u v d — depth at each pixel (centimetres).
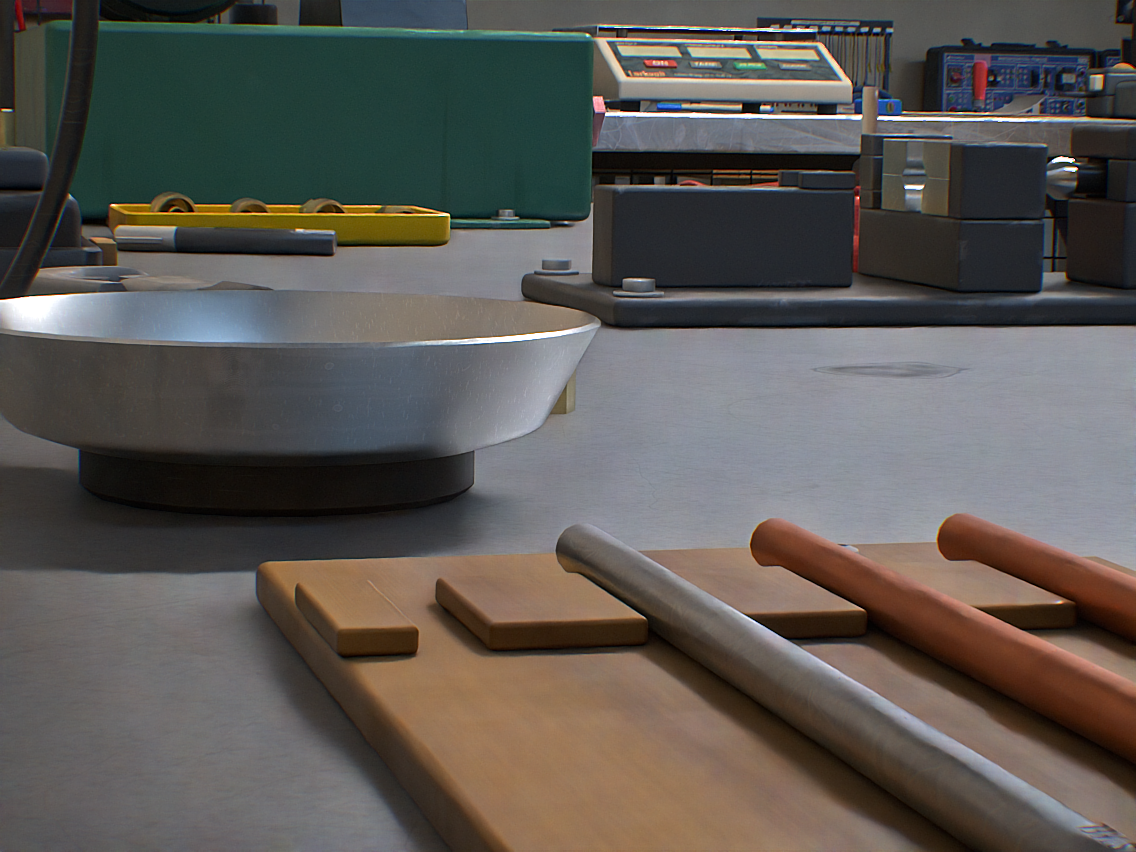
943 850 29.5
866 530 56.6
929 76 1128.2
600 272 113.2
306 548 53.1
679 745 34.1
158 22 181.1
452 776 32.3
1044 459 68.5
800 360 93.9
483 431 57.1
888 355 96.3
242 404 54.3
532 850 29.2
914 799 30.4
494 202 188.0
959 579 43.9
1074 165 117.0
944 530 47.6
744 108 304.0
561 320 63.7
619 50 278.2
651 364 91.6
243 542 53.7
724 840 29.7
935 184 114.4
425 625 41.6
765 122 272.3
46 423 56.7
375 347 54.0
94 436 55.8
